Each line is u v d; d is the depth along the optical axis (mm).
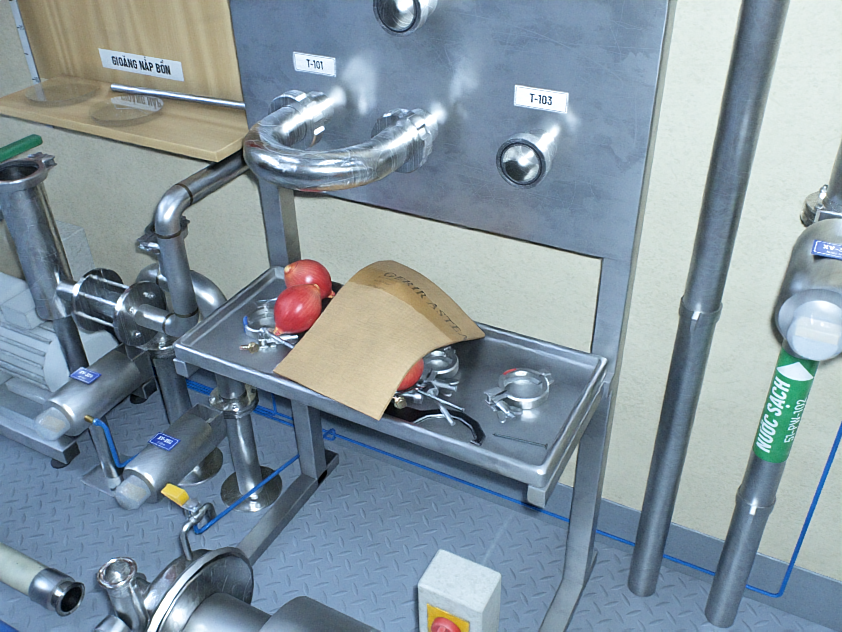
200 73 1431
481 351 1222
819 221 906
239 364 1179
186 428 1451
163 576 1170
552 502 1588
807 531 1341
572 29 953
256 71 1208
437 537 1604
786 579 1403
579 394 1135
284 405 1842
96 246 1878
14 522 1659
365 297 1196
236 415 1542
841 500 1279
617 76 956
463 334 1183
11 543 1614
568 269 1298
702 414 1320
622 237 1063
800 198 1069
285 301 1212
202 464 1770
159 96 1462
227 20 1343
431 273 1438
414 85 1093
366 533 1616
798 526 1345
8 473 1774
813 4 948
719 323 1220
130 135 1341
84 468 1781
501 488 1638
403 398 1114
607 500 1516
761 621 1435
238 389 1540
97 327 1447
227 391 1533
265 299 1343
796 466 1286
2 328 1767
